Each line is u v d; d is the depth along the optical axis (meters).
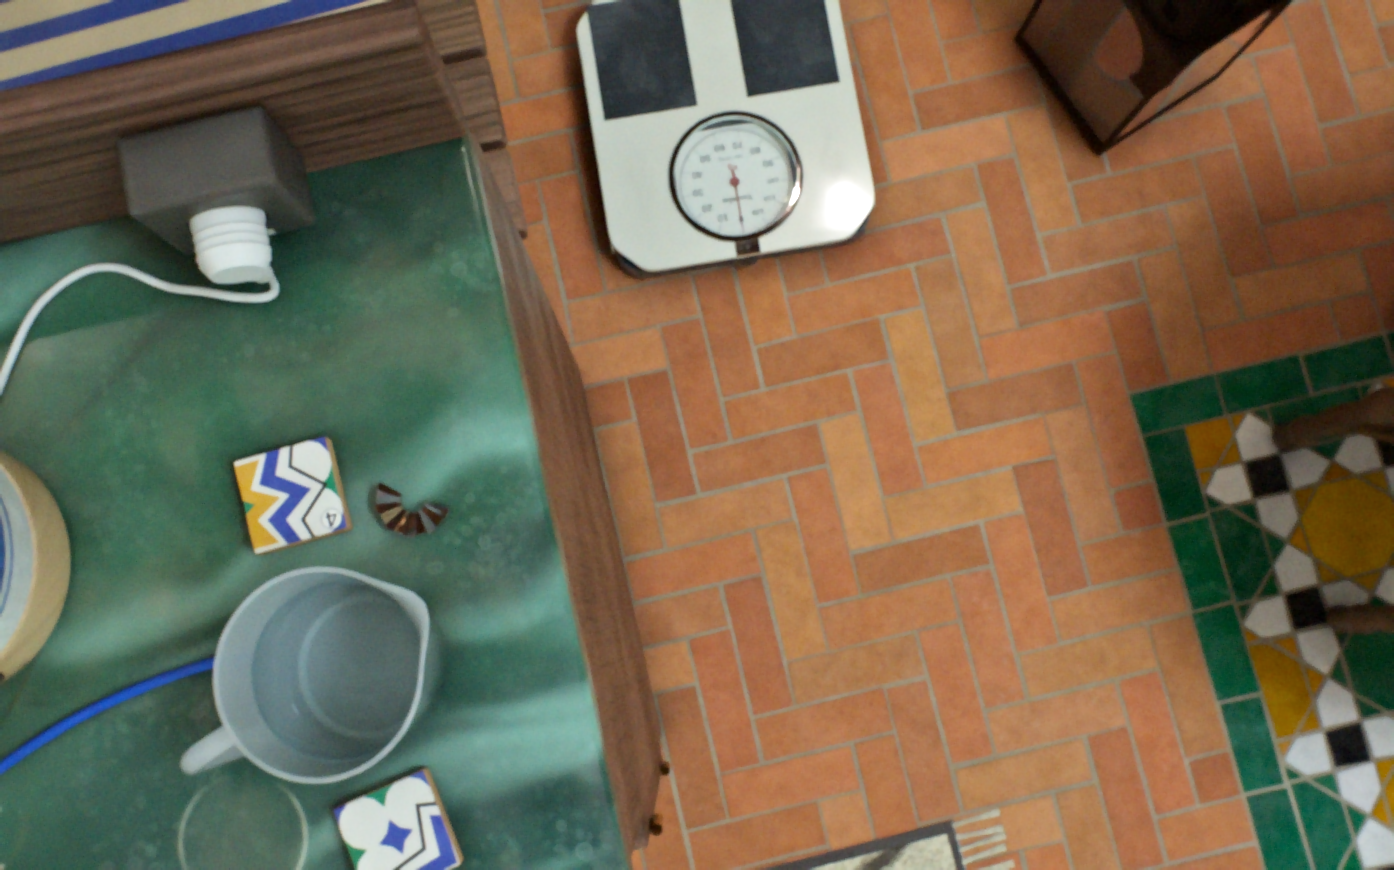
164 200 0.627
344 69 0.622
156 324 0.726
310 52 0.609
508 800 0.687
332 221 0.732
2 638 0.648
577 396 1.319
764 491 1.508
